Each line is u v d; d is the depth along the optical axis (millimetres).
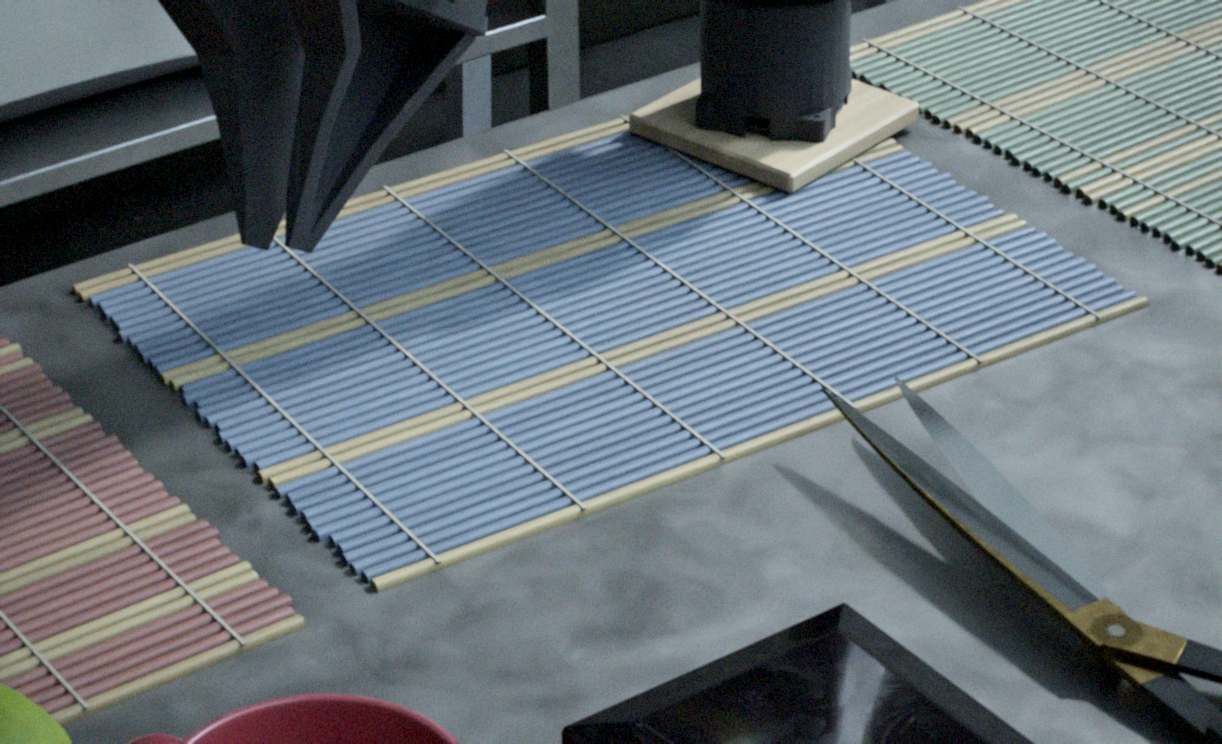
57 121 2204
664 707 824
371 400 1081
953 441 1024
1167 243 1173
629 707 828
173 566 991
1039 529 984
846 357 1099
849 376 1087
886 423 1065
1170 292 1140
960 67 1303
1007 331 1113
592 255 1166
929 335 1110
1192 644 930
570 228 1185
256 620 965
